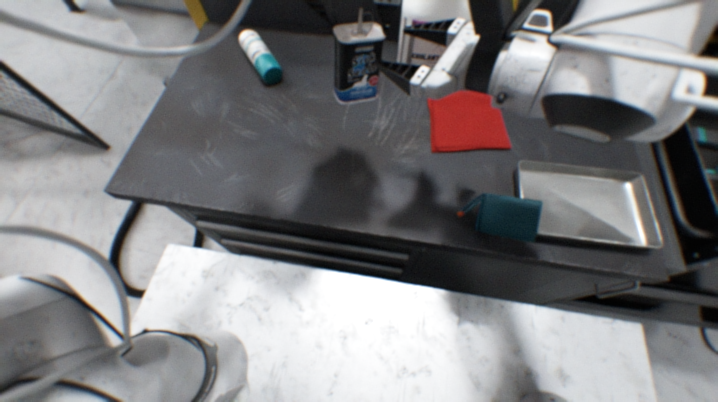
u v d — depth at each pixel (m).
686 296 0.927
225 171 0.708
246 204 0.671
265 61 0.780
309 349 0.605
